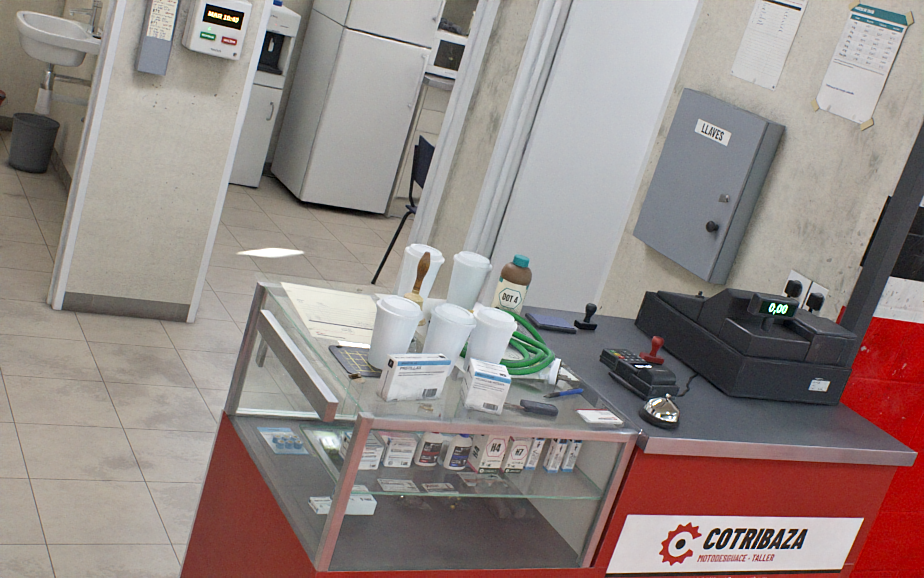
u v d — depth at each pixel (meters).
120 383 4.051
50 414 3.703
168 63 4.307
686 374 2.808
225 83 4.429
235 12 4.222
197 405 4.064
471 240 4.838
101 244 4.460
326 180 6.915
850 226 3.138
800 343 2.776
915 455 2.755
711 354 2.788
